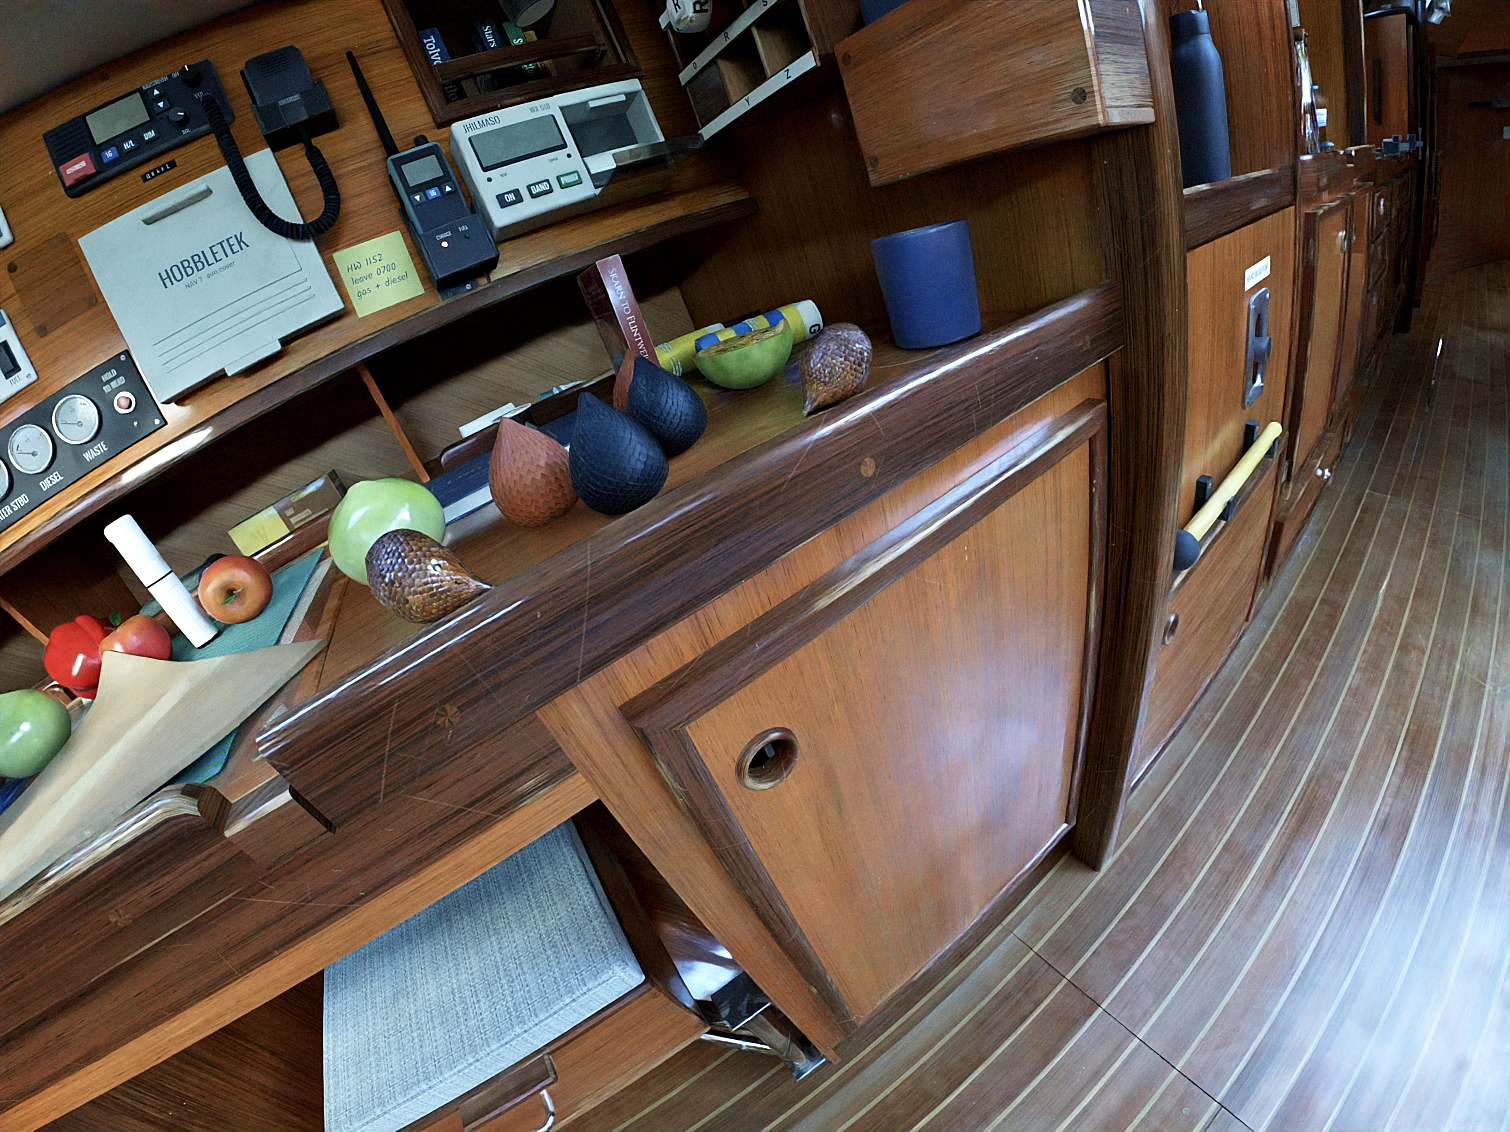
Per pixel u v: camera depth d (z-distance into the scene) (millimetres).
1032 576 422
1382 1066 390
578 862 536
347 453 769
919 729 405
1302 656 902
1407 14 991
